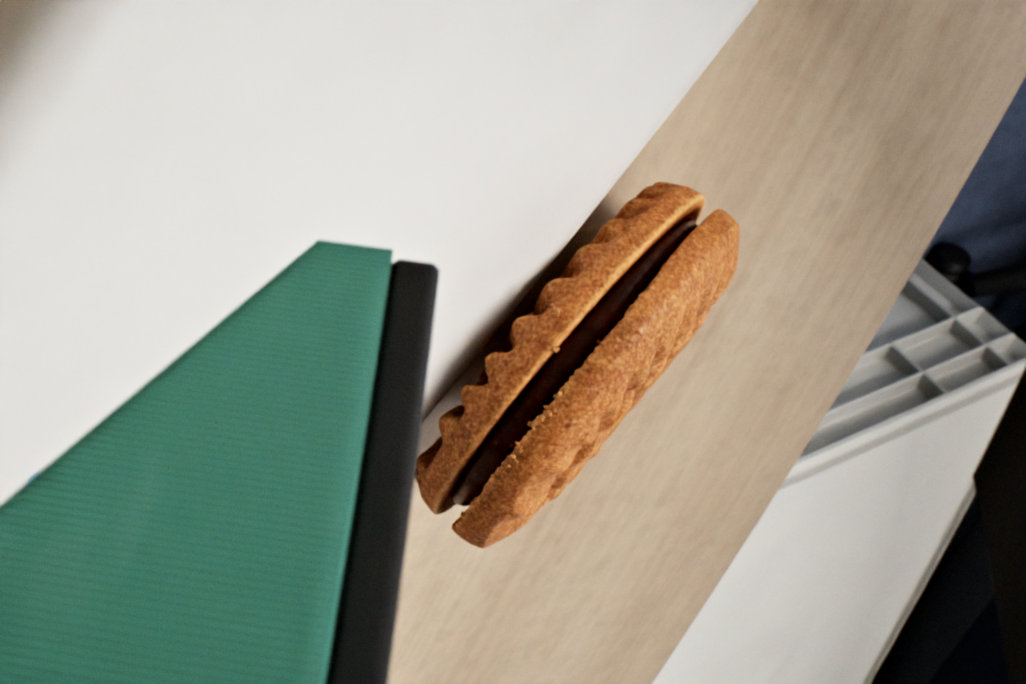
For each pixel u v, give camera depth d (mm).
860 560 1189
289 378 58
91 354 133
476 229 147
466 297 152
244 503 53
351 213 137
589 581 238
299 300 63
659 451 224
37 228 122
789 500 1053
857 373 1116
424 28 128
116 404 138
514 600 230
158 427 56
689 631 1106
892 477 1120
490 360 156
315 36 123
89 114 117
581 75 140
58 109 116
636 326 150
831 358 233
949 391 1108
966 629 2539
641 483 227
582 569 235
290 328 61
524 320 154
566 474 164
